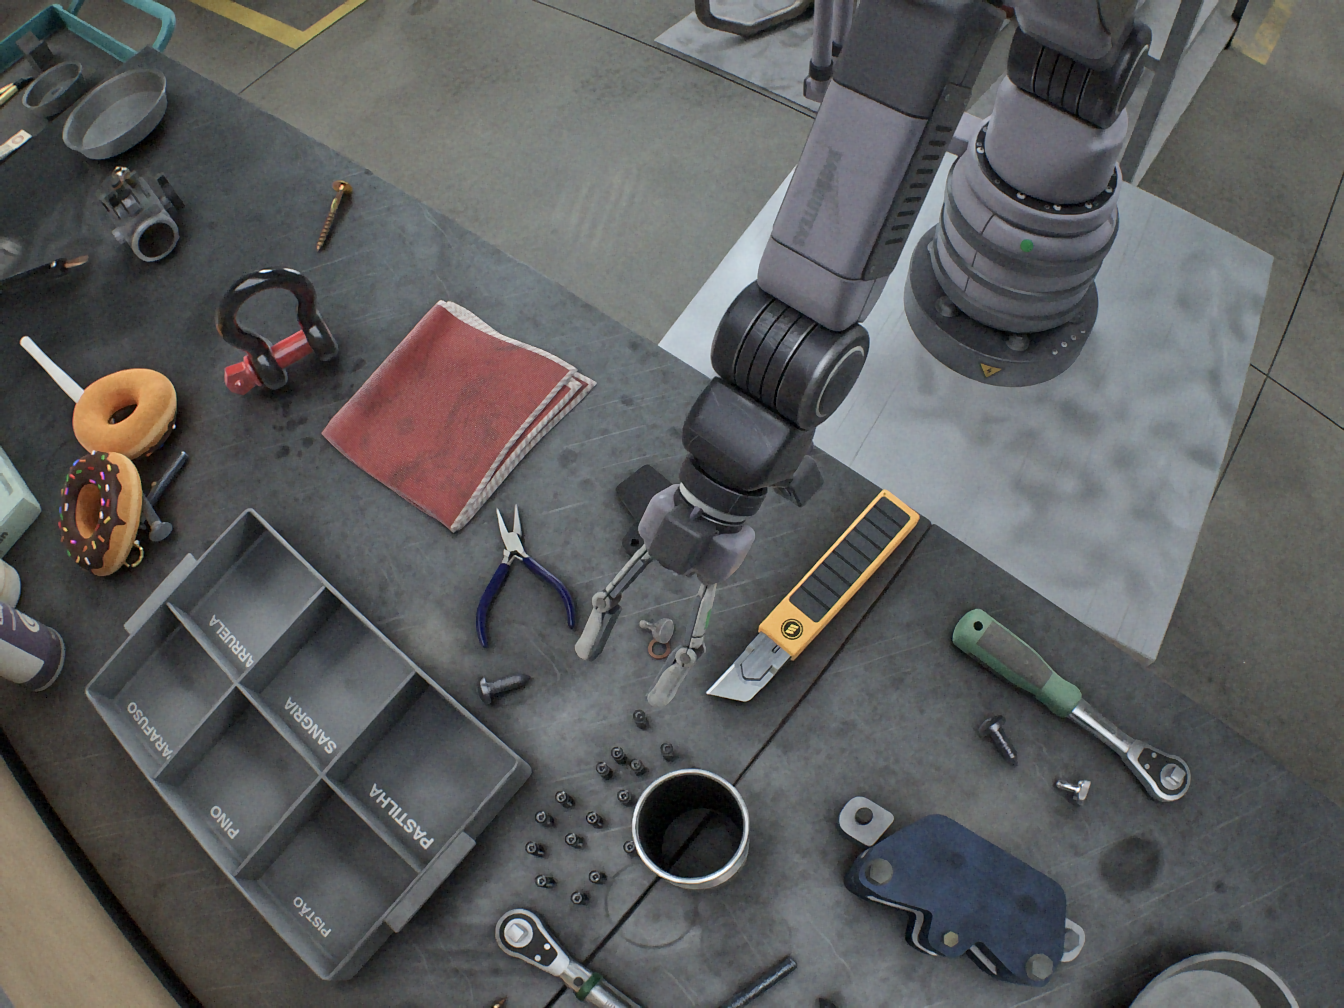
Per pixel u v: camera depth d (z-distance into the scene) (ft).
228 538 2.187
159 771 1.908
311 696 2.090
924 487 2.807
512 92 7.392
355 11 8.251
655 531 1.583
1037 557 2.679
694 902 1.853
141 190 2.690
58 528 2.360
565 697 2.075
